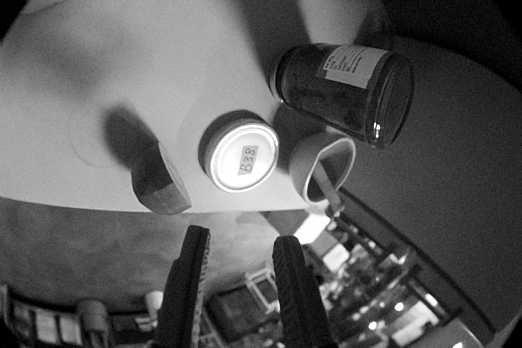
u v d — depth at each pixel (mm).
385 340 1458
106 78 79
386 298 2319
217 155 155
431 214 310
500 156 147
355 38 170
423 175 337
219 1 87
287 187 262
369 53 76
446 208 279
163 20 78
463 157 246
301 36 138
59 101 61
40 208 556
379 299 2417
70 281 892
